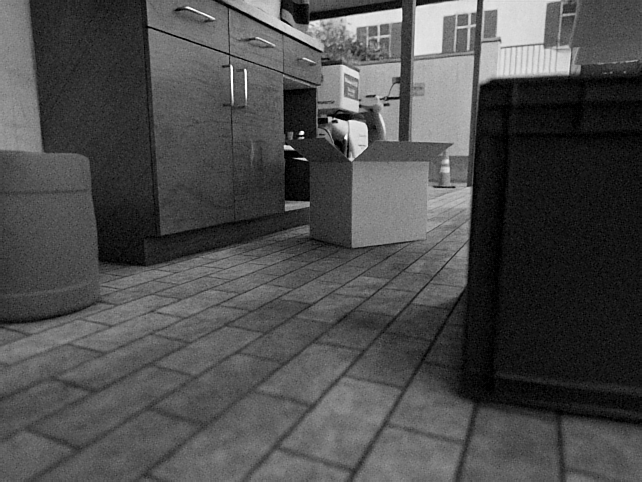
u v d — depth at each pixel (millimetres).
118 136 1400
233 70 1651
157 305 1049
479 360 628
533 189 570
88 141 1459
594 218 555
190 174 1489
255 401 630
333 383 681
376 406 618
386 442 538
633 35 1405
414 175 1856
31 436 550
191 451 521
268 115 1882
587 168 548
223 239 1786
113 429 564
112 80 1374
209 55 1529
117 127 1396
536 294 590
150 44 1300
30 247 909
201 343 831
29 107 1519
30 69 1512
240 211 1755
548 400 608
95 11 1360
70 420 584
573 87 539
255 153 1817
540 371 605
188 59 1441
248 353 788
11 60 1457
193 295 1128
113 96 1382
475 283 609
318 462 503
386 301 1081
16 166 881
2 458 509
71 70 1441
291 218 2268
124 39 1329
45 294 938
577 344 585
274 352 792
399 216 1844
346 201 1728
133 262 1458
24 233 901
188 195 1488
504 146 572
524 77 552
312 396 644
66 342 835
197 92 1490
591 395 590
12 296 914
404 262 1499
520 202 578
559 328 589
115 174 1431
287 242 1867
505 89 561
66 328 905
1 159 872
